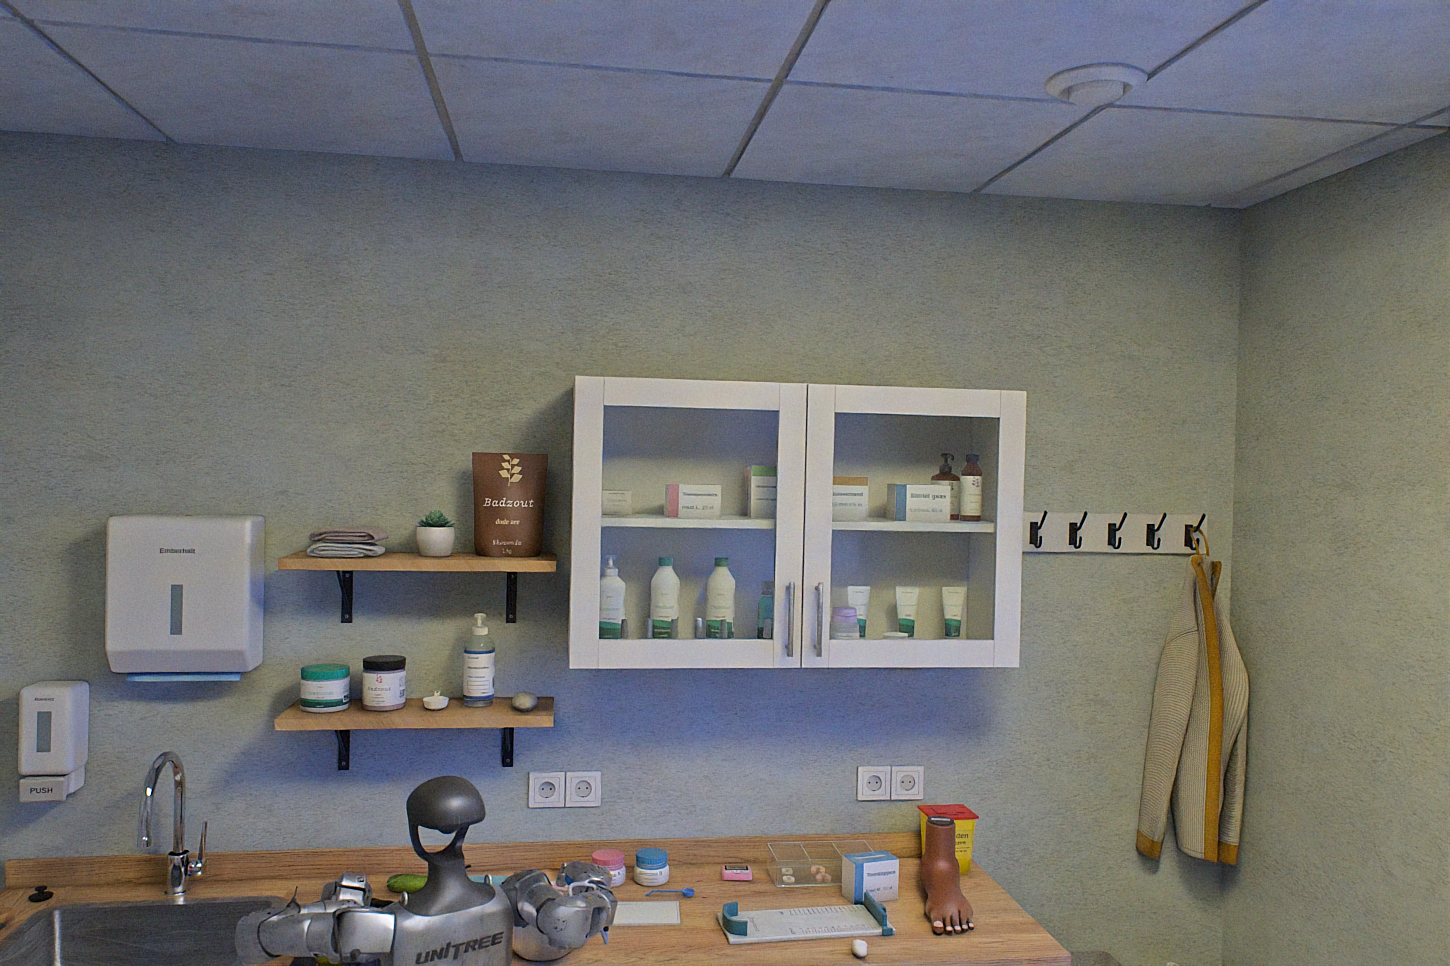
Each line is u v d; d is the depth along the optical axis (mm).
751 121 2230
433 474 2544
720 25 1730
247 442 2484
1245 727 2705
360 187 2509
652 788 2632
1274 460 2677
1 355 2407
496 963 1813
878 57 1849
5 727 2423
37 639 2429
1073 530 2754
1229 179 2556
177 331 2458
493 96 2089
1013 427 2430
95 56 1941
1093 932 2803
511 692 2580
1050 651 2773
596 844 2586
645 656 2321
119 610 2329
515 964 2080
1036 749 2772
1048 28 1717
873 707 2708
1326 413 2500
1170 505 2812
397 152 2483
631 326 2604
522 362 2569
